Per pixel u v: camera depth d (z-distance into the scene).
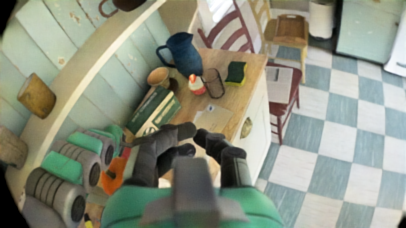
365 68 1.573
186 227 0.051
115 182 0.530
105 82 0.656
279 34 1.496
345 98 1.482
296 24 1.521
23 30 0.325
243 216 0.070
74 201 0.196
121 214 0.067
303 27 1.476
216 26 1.038
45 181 0.184
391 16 1.012
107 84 0.666
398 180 0.911
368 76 1.513
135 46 0.742
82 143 0.289
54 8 0.397
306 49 1.781
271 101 1.167
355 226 0.890
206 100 0.742
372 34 1.287
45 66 0.429
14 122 0.351
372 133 1.221
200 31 0.934
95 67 0.403
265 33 1.562
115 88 0.704
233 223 0.065
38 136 0.325
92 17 0.534
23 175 0.269
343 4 1.247
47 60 0.431
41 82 0.330
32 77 0.300
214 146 0.170
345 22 1.374
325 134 1.376
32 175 0.177
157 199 0.072
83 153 0.262
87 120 0.614
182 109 0.750
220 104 0.714
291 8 2.155
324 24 1.777
